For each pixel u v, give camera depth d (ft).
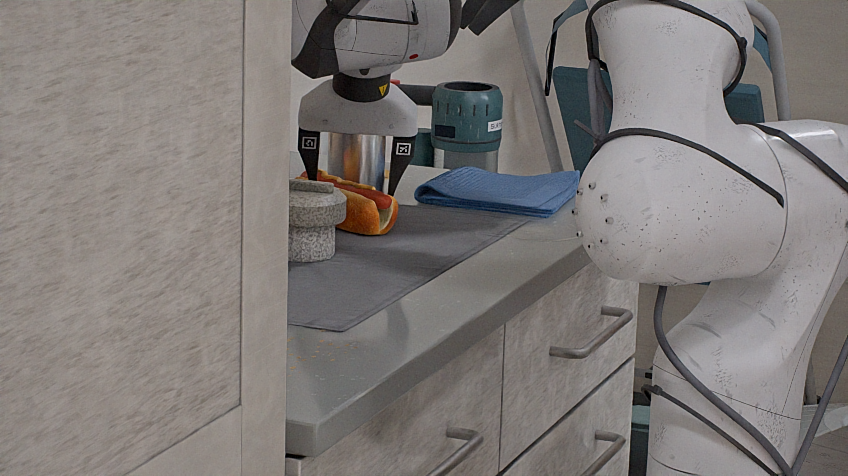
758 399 4.996
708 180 4.810
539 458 7.505
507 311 6.842
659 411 5.116
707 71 4.958
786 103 11.401
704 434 5.025
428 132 9.722
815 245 4.977
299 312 6.536
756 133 4.973
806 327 5.012
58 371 4.402
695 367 5.020
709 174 4.817
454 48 11.274
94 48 4.380
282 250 5.316
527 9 12.272
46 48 4.211
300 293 6.748
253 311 5.204
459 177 8.237
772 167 4.902
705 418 4.994
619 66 5.101
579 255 7.490
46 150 4.257
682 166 4.810
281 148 5.241
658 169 4.793
